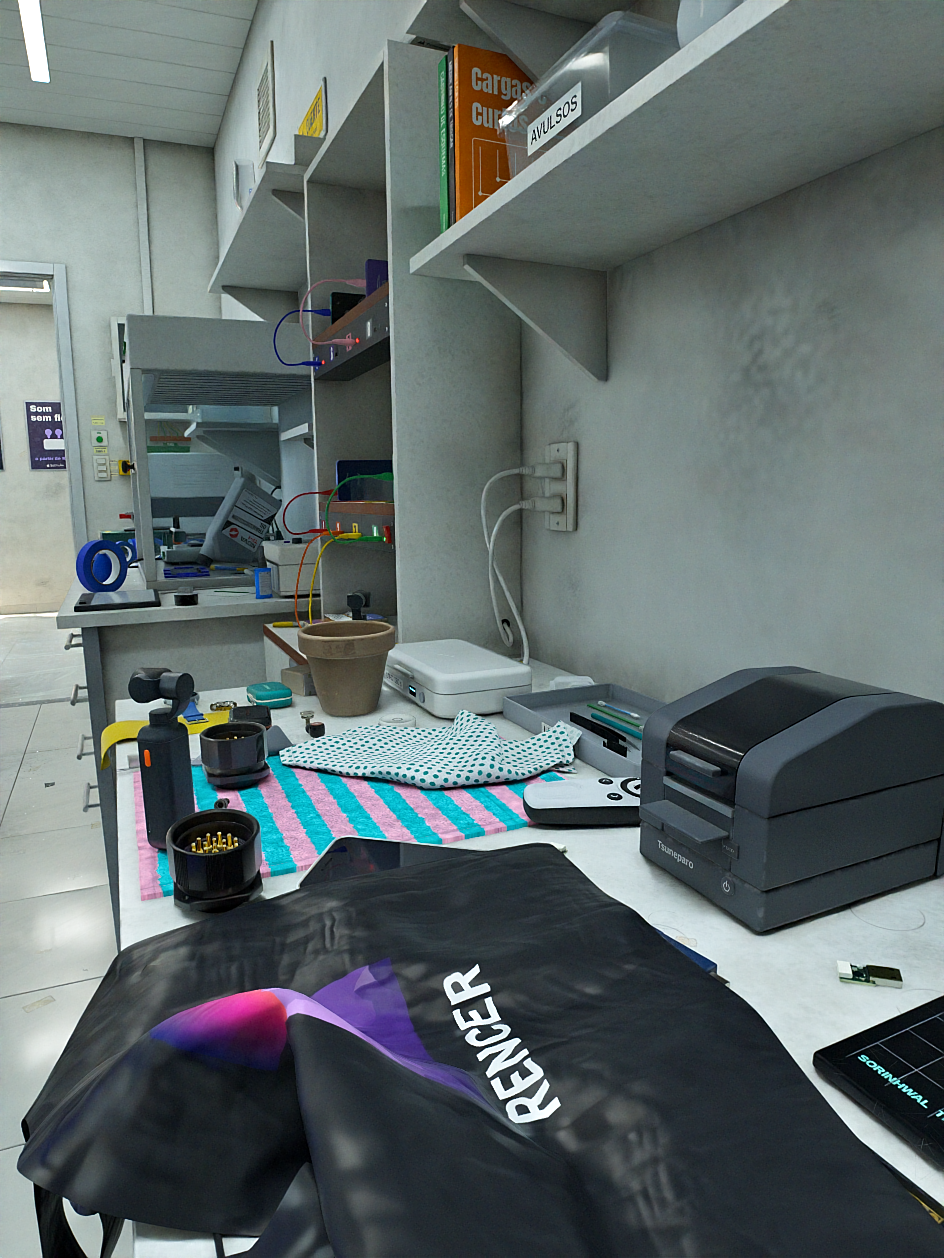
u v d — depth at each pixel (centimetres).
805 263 69.0
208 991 38.9
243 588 185.7
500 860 51.3
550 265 92.6
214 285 232.6
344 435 157.1
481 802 64.5
